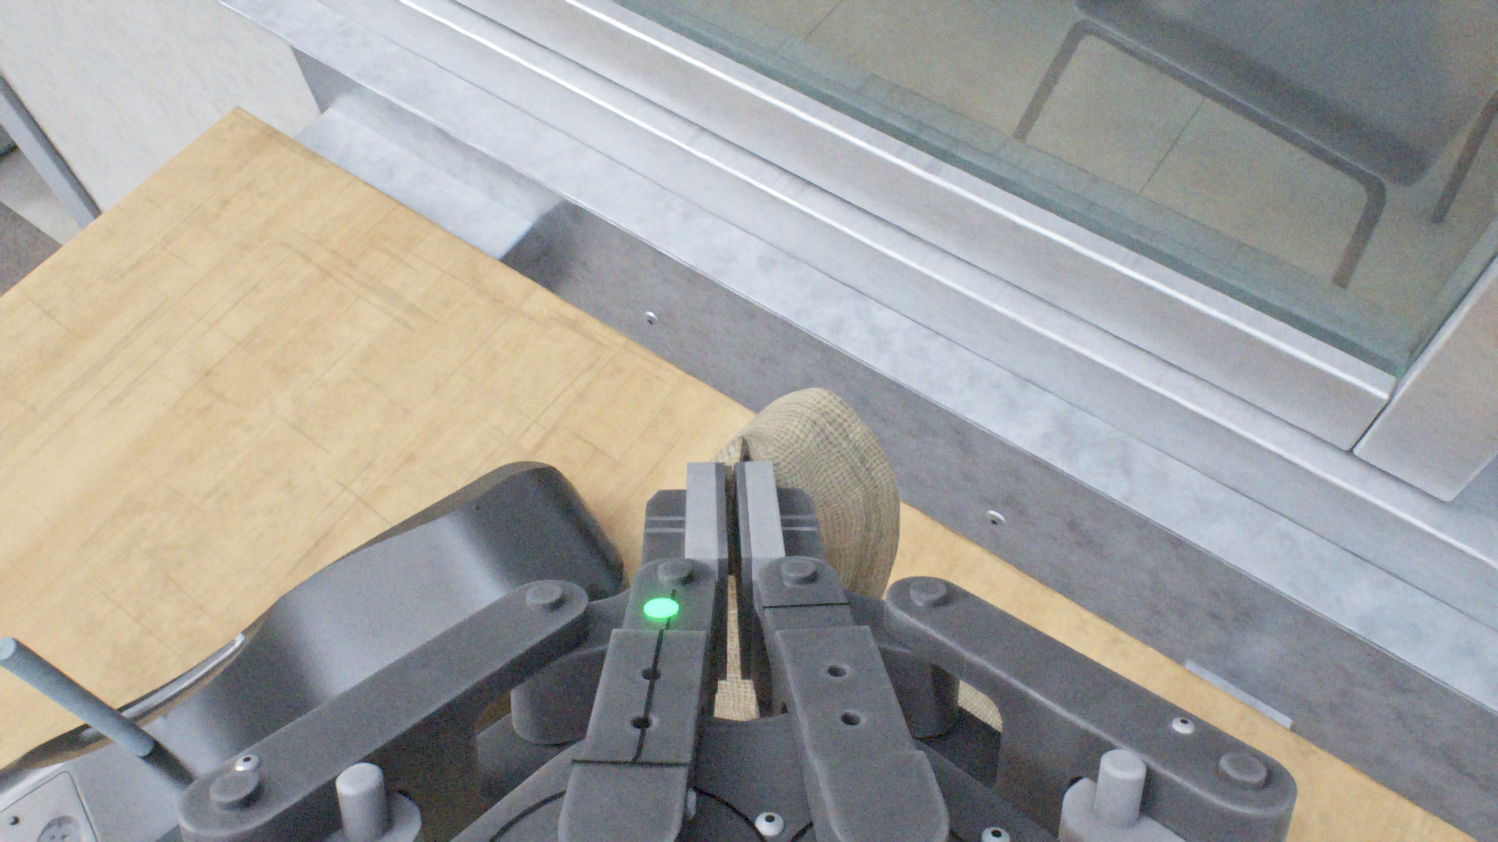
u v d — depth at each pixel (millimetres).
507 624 159
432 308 434
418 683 147
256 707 331
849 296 421
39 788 318
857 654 145
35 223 1780
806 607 164
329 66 493
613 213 444
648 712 134
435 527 356
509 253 480
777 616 162
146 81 661
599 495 391
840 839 113
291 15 506
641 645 146
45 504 395
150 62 634
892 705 136
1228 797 131
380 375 419
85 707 291
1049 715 146
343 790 130
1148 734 140
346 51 493
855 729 132
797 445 216
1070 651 156
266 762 133
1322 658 371
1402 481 345
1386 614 353
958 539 380
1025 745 151
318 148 510
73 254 452
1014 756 153
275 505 393
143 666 365
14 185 1822
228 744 324
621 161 455
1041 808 151
